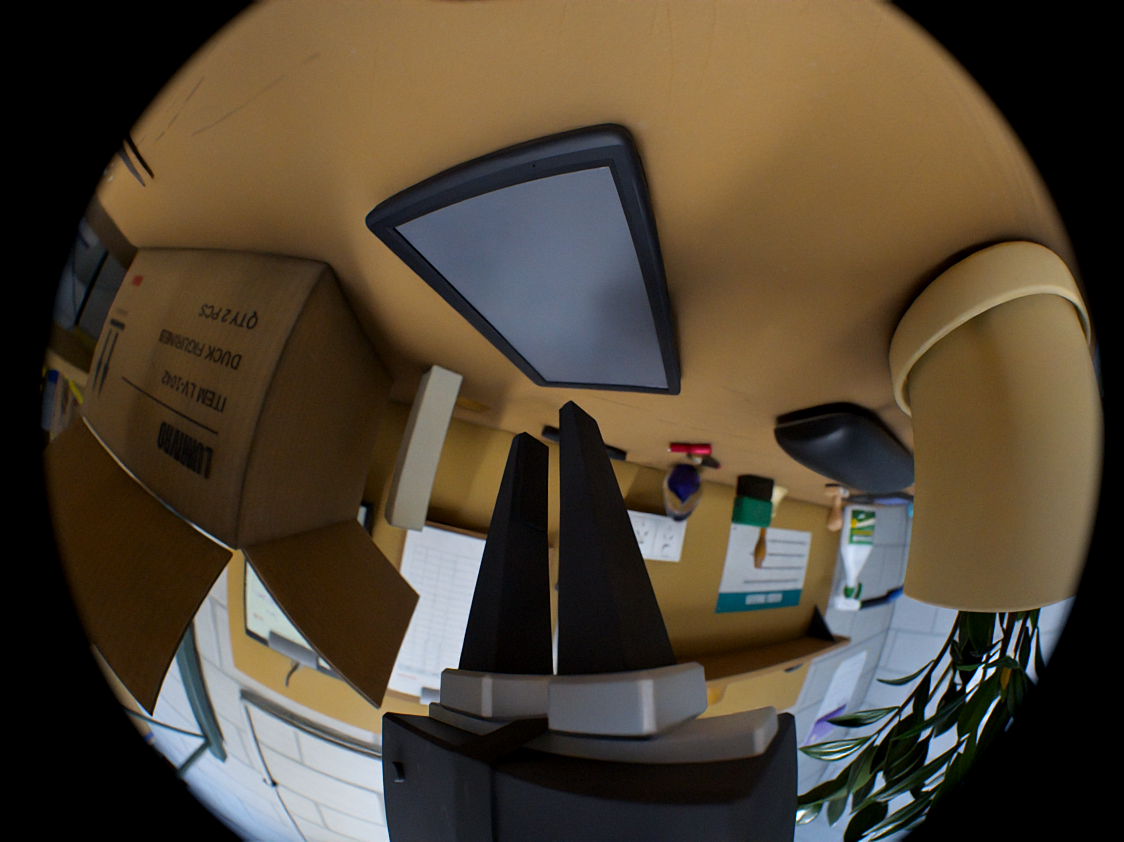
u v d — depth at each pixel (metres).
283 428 0.147
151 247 0.079
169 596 0.053
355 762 0.321
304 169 0.077
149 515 0.070
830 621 0.704
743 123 0.055
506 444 0.518
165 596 0.050
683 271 0.122
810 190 0.066
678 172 0.078
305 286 0.138
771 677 0.568
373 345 0.265
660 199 0.091
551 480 0.527
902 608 0.797
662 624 0.059
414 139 0.074
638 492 0.563
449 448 0.493
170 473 0.089
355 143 0.071
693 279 0.125
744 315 0.138
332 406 0.212
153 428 0.086
